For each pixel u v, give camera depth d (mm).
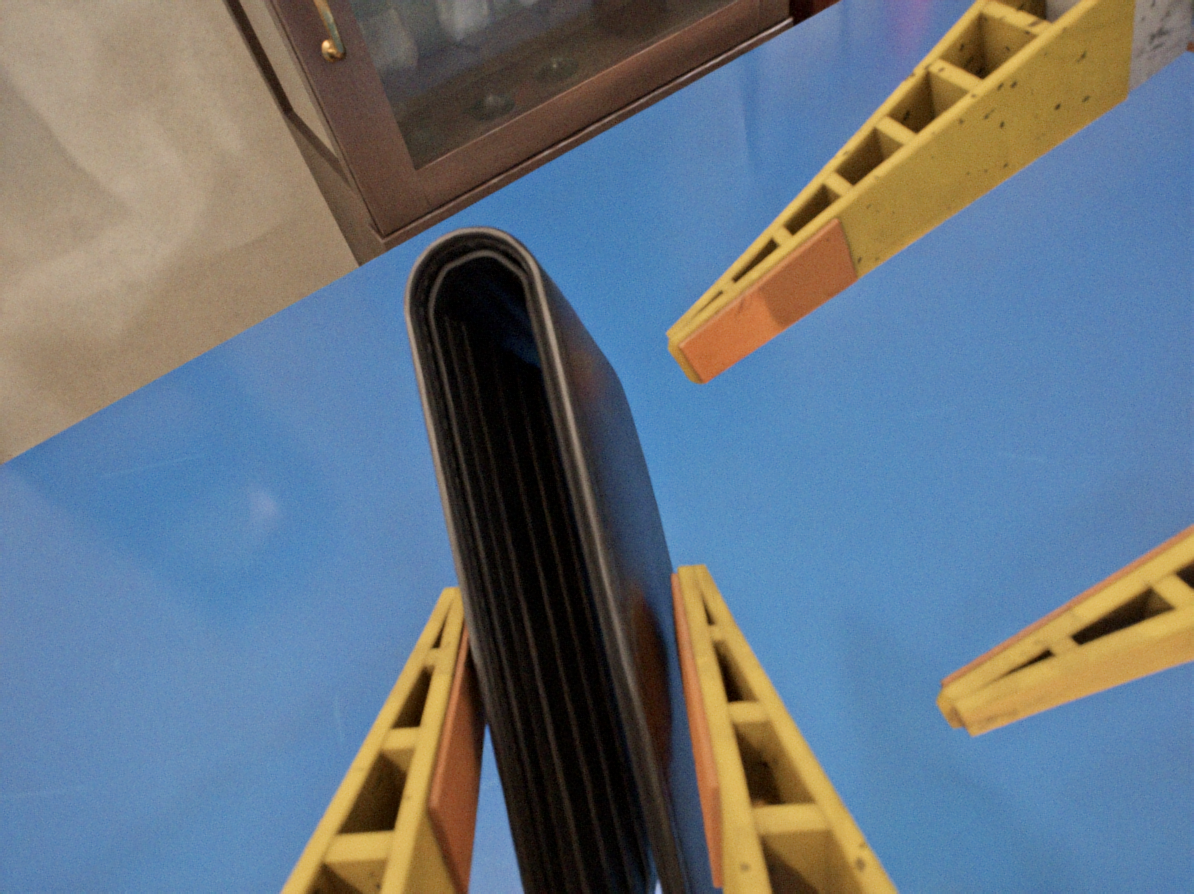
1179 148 666
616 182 802
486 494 104
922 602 477
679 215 750
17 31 950
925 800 414
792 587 500
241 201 1224
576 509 97
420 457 631
